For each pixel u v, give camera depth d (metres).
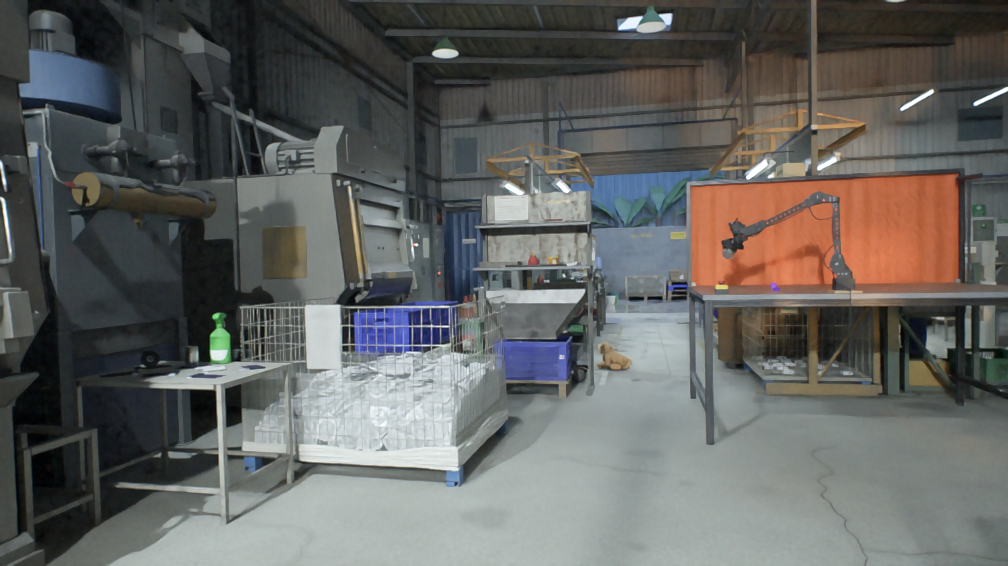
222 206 4.627
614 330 9.704
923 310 4.761
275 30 7.657
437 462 3.007
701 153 12.334
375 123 10.488
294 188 4.491
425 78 12.648
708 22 10.666
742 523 2.528
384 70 10.960
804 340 5.995
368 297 4.733
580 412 4.456
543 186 8.480
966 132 11.438
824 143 11.983
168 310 3.753
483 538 2.443
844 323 5.420
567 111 13.044
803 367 5.348
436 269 11.977
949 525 2.466
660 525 2.526
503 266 5.128
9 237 1.958
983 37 11.342
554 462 3.353
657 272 17.940
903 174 4.449
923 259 4.482
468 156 13.548
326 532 2.530
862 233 4.556
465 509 2.736
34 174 3.040
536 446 3.653
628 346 7.849
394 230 5.389
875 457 3.318
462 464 3.063
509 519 2.619
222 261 4.644
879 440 3.621
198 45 5.055
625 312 13.067
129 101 4.786
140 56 4.750
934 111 11.544
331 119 8.990
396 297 5.615
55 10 4.740
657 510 2.679
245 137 7.011
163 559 2.325
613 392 5.112
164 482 3.173
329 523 2.619
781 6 9.789
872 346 4.818
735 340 6.078
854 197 4.568
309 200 4.468
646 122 12.698
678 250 17.789
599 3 9.578
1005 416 4.090
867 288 3.893
